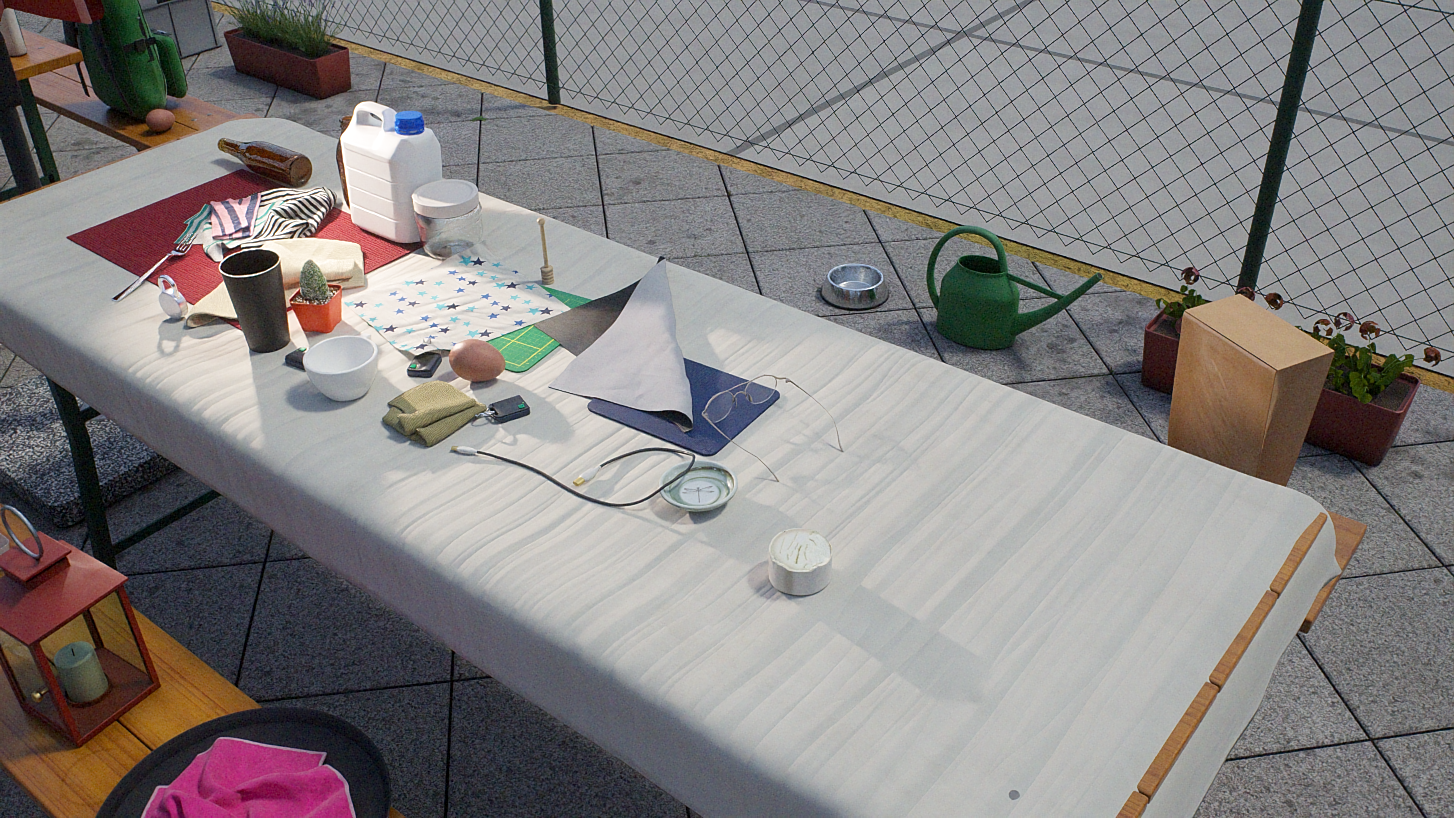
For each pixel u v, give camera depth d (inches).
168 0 202.99
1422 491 109.85
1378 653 94.04
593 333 74.42
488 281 79.68
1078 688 51.14
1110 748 48.32
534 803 84.17
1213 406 72.48
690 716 50.28
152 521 109.06
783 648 53.27
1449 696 90.38
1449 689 90.93
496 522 60.09
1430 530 105.53
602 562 57.83
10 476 110.46
